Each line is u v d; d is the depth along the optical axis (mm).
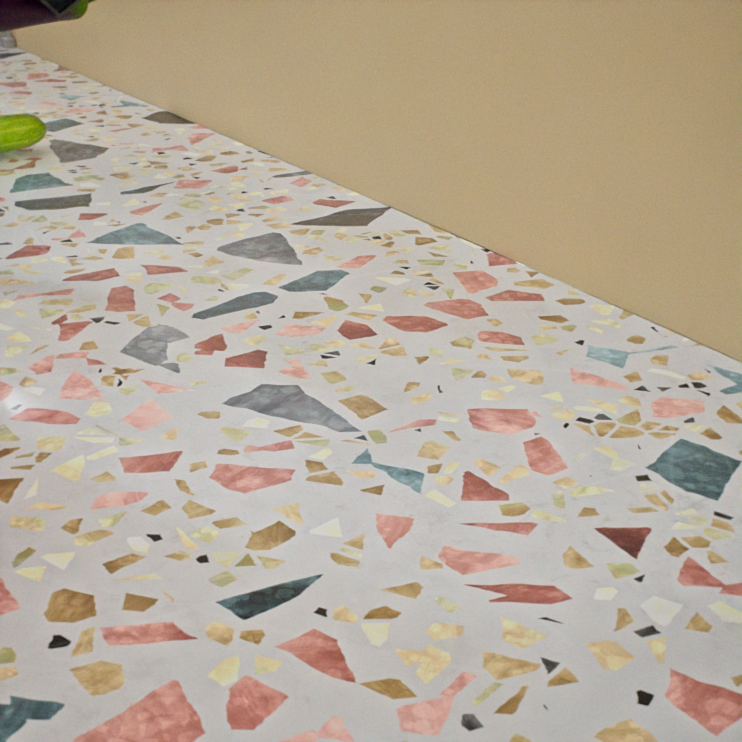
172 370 658
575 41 700
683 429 607
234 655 435
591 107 710
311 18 935
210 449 577
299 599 468
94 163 1044
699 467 571
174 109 1219
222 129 1142
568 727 403
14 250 832
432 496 542
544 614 462
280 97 1024
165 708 408
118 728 397
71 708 406
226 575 482
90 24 1328
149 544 501
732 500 544
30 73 1414
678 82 645
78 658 431
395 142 901
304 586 476
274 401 626
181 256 827
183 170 1028
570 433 601
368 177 953
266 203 944
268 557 494
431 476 558
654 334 720
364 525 519
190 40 1130
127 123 1184
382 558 496
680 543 510
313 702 413
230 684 420
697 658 438
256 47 1027
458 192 858
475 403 629
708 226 667
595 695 419
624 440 595
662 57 648
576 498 543
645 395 642
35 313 728
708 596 475
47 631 445
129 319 722
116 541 502
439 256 838
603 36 679
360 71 905
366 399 631
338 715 407
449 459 574
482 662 435
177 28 1144
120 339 695
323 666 431
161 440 584
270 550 499
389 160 918
